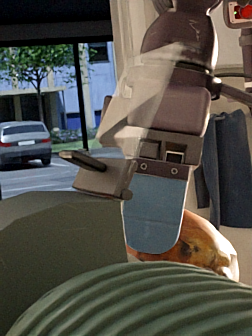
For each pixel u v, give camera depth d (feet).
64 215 0.994
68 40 29.132
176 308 0.629
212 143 7.394
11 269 0.968
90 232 1.009
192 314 0.588
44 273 0.986
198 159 1.484
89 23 29.289
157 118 1.491
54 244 0.990
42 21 28.274
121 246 1.027
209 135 7.386
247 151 7.591
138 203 1.454
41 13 26.185
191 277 0.729
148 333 0.578
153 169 1.451
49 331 0.719
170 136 1.490
